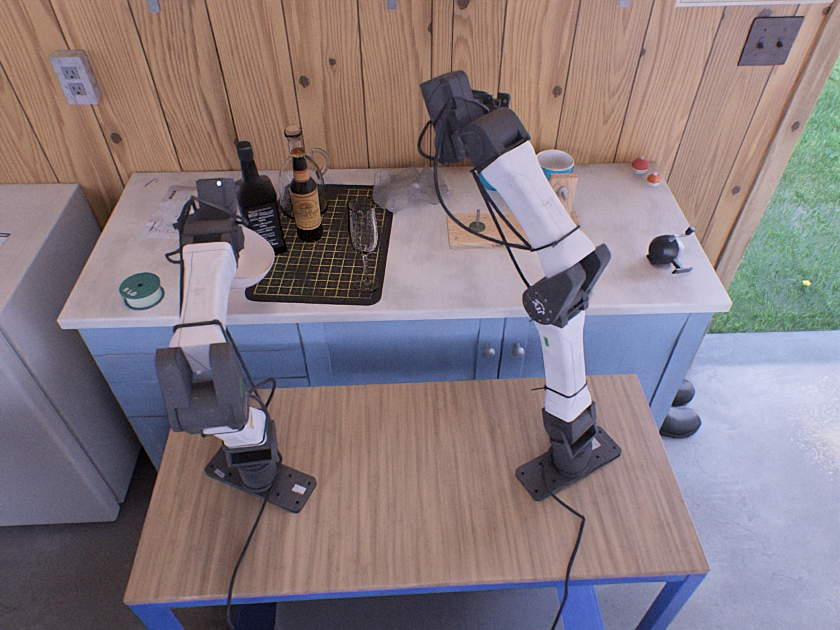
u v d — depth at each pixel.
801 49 1.551
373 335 1.434
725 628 1.735
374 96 1.594
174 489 1.134
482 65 1.547
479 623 1.502
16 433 1.570
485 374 1.537
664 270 1.437
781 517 1.960
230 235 0.907
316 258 1.464
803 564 1.859
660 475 1.153
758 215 1.886
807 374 2.356
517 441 1.203
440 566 1.036
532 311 0.951
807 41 1.538
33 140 1.649
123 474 1.957
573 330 0.968
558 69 1.562
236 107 1.602
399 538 1.069
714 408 2.247
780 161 1.756
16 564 1.861
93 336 1.394
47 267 1.572
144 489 2.027
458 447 1.194
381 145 1.692
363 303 1.359
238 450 1.063
